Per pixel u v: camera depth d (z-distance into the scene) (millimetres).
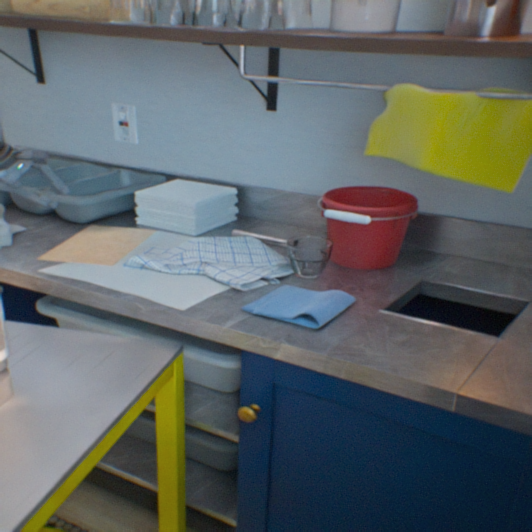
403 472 1087
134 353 1170
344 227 1348
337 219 1351
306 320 1150
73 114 1887
